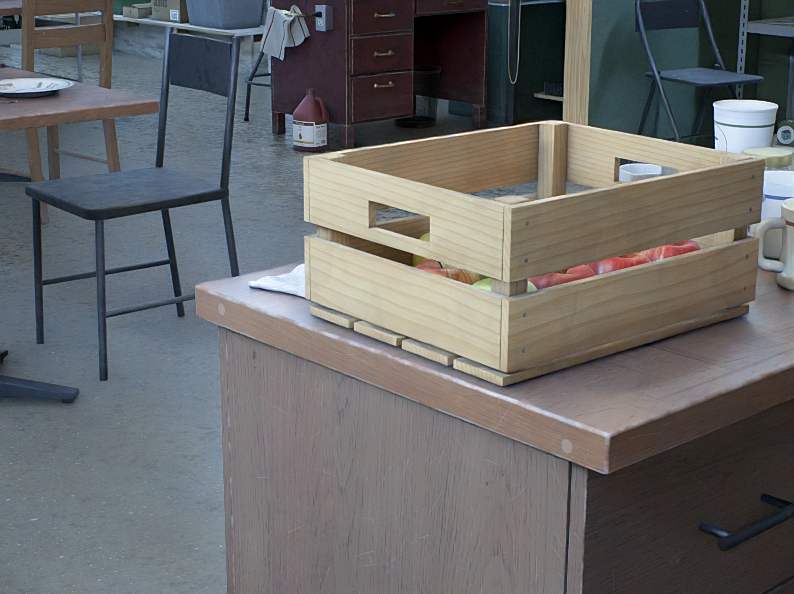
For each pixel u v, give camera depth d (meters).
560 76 7.767
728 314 1.513
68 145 6.931
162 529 2.926
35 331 4.164
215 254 4.996
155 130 7.328
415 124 7.399
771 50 6.820
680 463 1.351
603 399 1.294
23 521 2.956
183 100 8.266
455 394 1.347
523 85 7.591
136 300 4.465
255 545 1.665
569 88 6.165
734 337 1.466
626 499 1.305
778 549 1.506
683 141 6.623
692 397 1.299
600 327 1.375
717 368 1.375
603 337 1.381
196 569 2.760
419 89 7.729
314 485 1.557
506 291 1.300
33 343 4.059
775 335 1.473
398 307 1.408
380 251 1.567
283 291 1.605
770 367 1.378
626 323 1.399
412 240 1.377
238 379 1.628
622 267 1.447
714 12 6.578
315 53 6.892
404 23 6.901
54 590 2.674
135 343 4.064
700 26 6.531
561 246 1.316
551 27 7.641
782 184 1.729
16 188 6.006
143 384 3.744
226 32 9.195
